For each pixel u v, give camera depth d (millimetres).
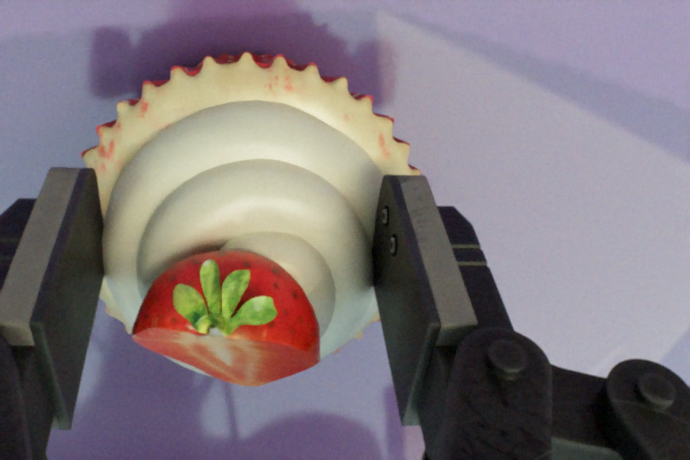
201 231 107
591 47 162
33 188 161
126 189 113
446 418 75
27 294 84
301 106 119
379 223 119
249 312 92
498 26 157
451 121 166
